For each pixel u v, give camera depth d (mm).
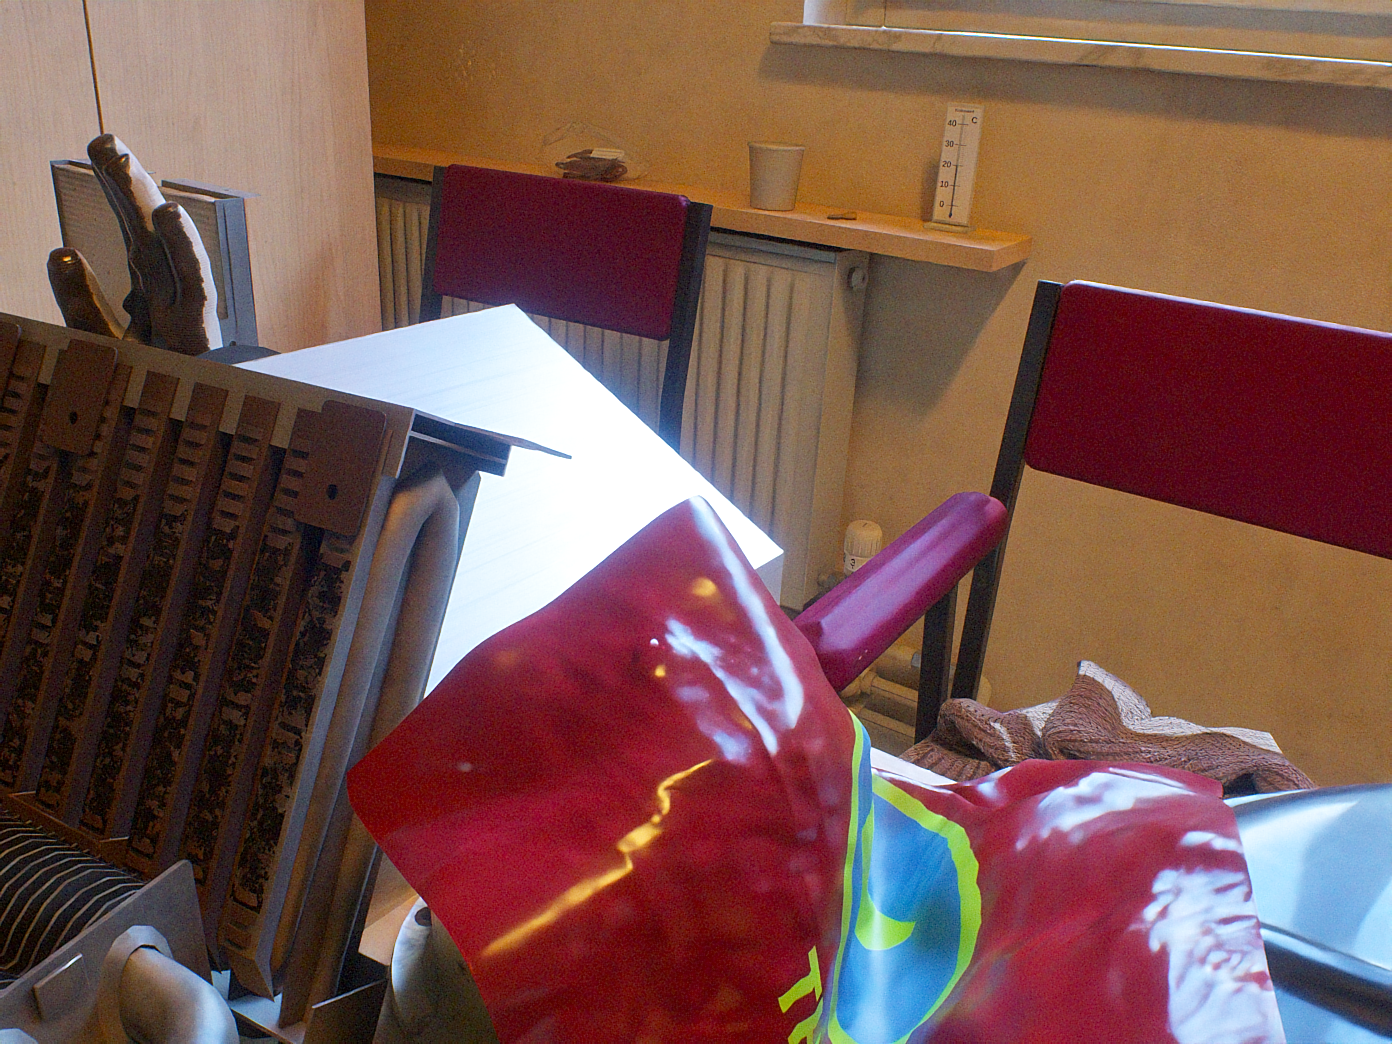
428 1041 354
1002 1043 288
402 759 298
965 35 1302
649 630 309
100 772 327
